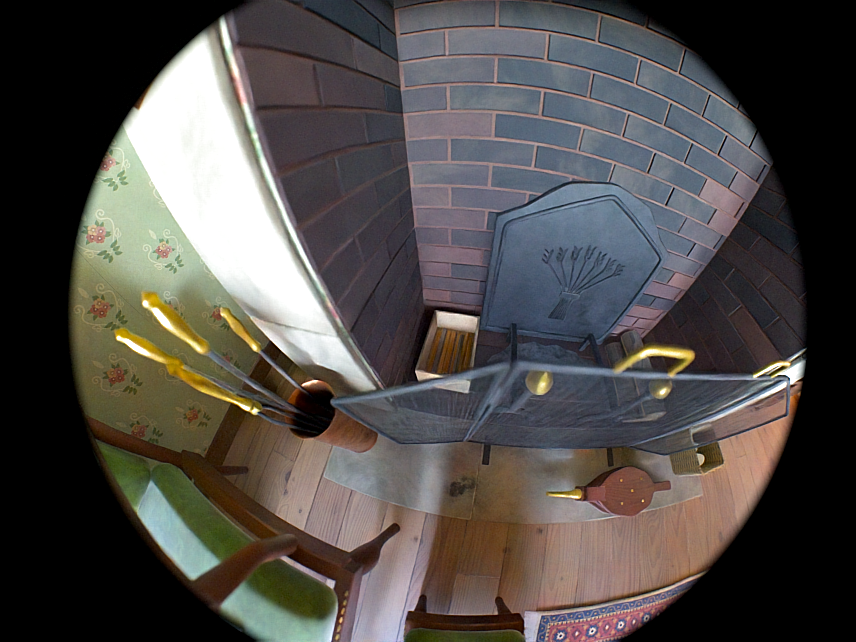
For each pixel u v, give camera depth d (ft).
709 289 1.325
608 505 1.252
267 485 1.621
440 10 0.576
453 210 1.907
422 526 1.502
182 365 0.622
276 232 0.601
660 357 2.103
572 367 0.558
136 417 0.746
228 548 0.425
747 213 0.704
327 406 1.760
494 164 1.501
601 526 1.233
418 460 1.957
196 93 0.188
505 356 2.791
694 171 0.843
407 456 1.988
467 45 0.773
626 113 0.822
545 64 0.763
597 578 0.850
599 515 1.301
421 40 0.772
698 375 0.451
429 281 2.704
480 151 1.423
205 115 0.247
